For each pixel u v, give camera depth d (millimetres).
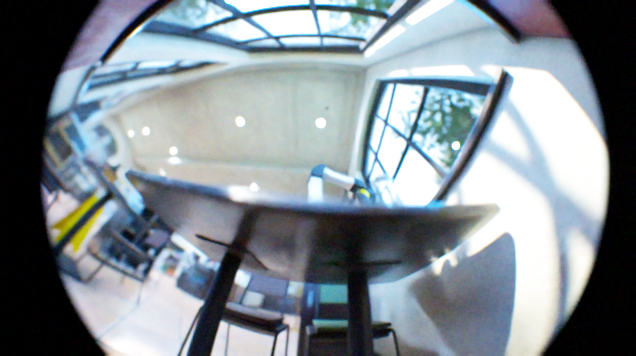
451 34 309
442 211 197
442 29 306
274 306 4192
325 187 3565
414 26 370
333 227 217
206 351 136
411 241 255
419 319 392
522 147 166
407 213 197
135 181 205
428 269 473
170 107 2199
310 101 2296
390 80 1218
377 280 545
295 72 1982
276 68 1915
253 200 198
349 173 2885
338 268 362
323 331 398
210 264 2688
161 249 1256
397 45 655
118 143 2288
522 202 161
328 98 2250
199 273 2383
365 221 203
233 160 3176
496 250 207
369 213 197
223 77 1956
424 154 776
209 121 2514
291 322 2497
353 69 1886
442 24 275
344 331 401
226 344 426
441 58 427
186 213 253
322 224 213
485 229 264
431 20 281
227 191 206
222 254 422
